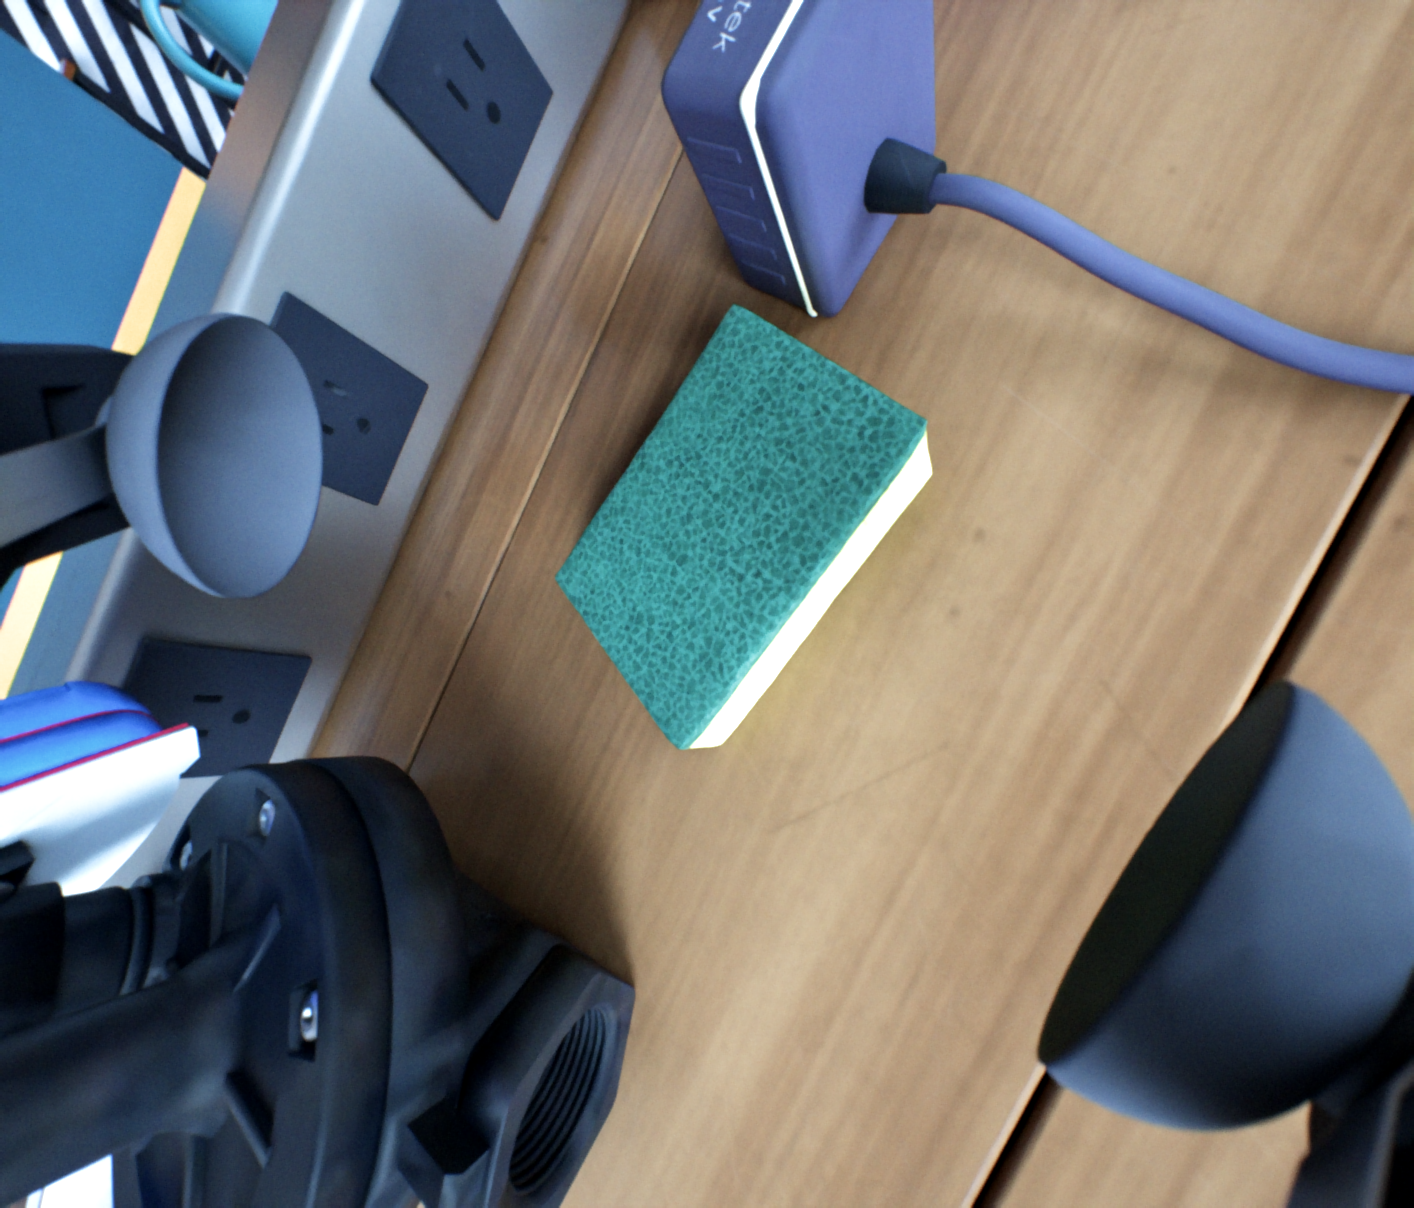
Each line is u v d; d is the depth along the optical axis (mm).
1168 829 61
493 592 178
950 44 128
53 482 59
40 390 62
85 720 101
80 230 240
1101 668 91
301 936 88
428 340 186
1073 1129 83
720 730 114
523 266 205
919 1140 92
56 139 222
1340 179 87
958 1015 93
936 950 96
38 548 64
